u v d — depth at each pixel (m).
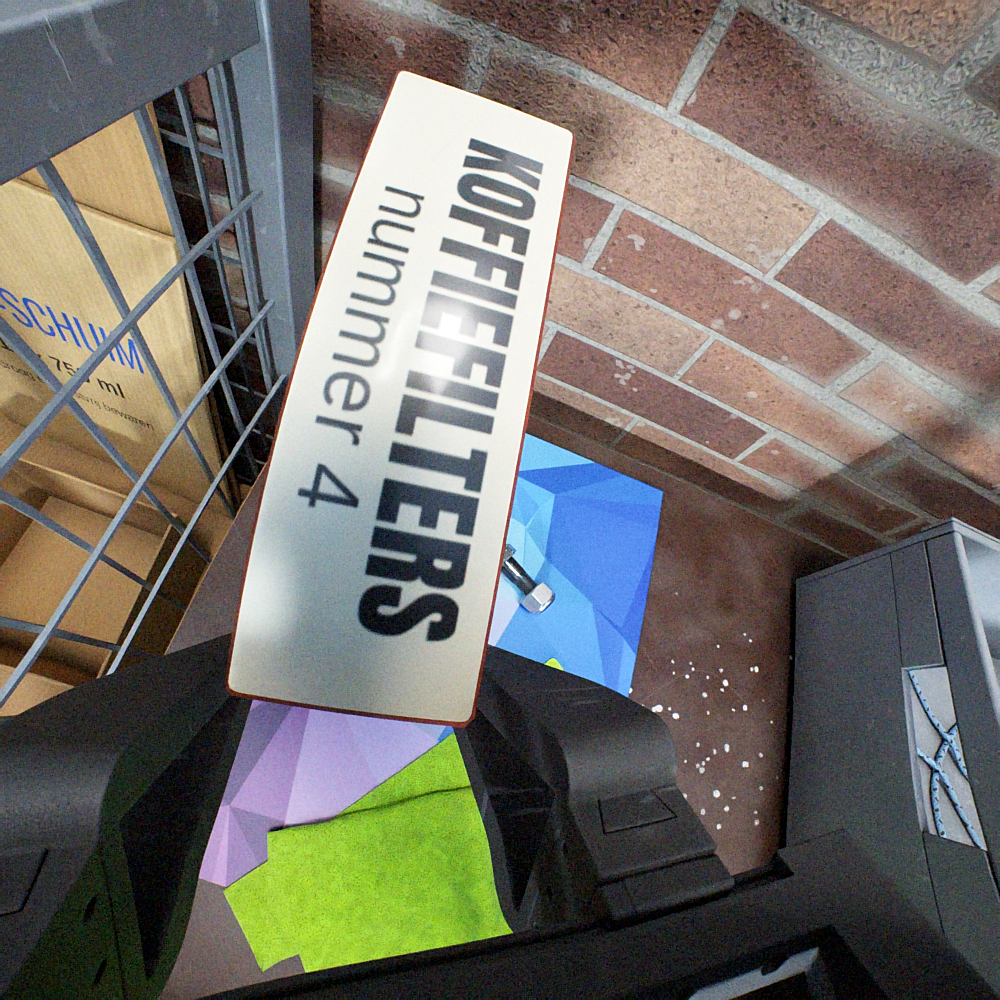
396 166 0.093
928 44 0.182
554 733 0.072
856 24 0.182
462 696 0.087
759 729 0.373
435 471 0.090
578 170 0.280
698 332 0.359
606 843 0.060
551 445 0.433
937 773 0.379
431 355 0.091
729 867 0.318
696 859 0.059
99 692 0.068
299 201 0.295
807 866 0.059
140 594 0.452
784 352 0.347
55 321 0.406
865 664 0.328
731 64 0.206
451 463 0.091
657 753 0.071
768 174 0.245
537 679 0.096
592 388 0.449
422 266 0.092
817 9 0.182
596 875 0.056
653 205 0.286
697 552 0.430
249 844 0.253
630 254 0.322
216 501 0.617
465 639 0.088
